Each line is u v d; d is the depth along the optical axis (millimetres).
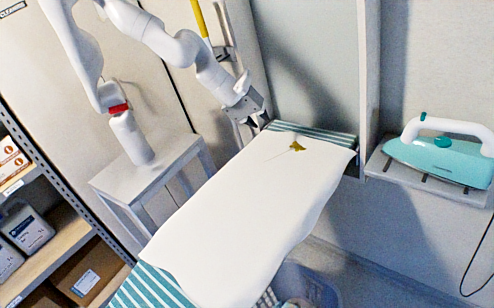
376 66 695
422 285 1164
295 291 1331
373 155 770
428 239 987
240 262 610
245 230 677
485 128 539
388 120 808
